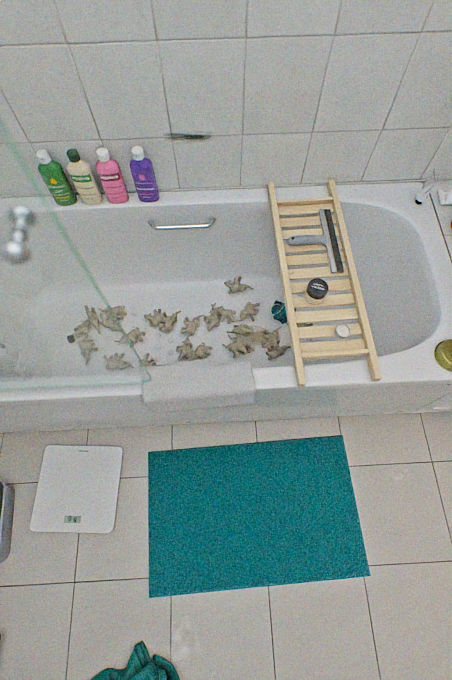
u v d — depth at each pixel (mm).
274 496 1439
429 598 1323
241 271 1597
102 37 877
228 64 943
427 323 1170
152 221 1345
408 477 1475
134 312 1577
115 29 863
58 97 997
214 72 959
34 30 857
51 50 896
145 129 1093
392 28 889
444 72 987
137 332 1506
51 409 1174
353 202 1289
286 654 1263
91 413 1246
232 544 1377
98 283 1600
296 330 1068
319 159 1219
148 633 1286
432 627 1291
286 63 948
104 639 1280
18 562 1367
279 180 1290
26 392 1031
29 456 1507
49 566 1362
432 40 917
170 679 1214
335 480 1460
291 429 1547
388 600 1321
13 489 1446
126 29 864
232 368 1046
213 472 1472
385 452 1511
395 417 1565
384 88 1018
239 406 1258
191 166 1219
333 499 1435
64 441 1530
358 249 1456
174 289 1613
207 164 1215
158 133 1107
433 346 1081
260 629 1290
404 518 1420
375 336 1437
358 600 1321
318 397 1200
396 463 1498
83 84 970
